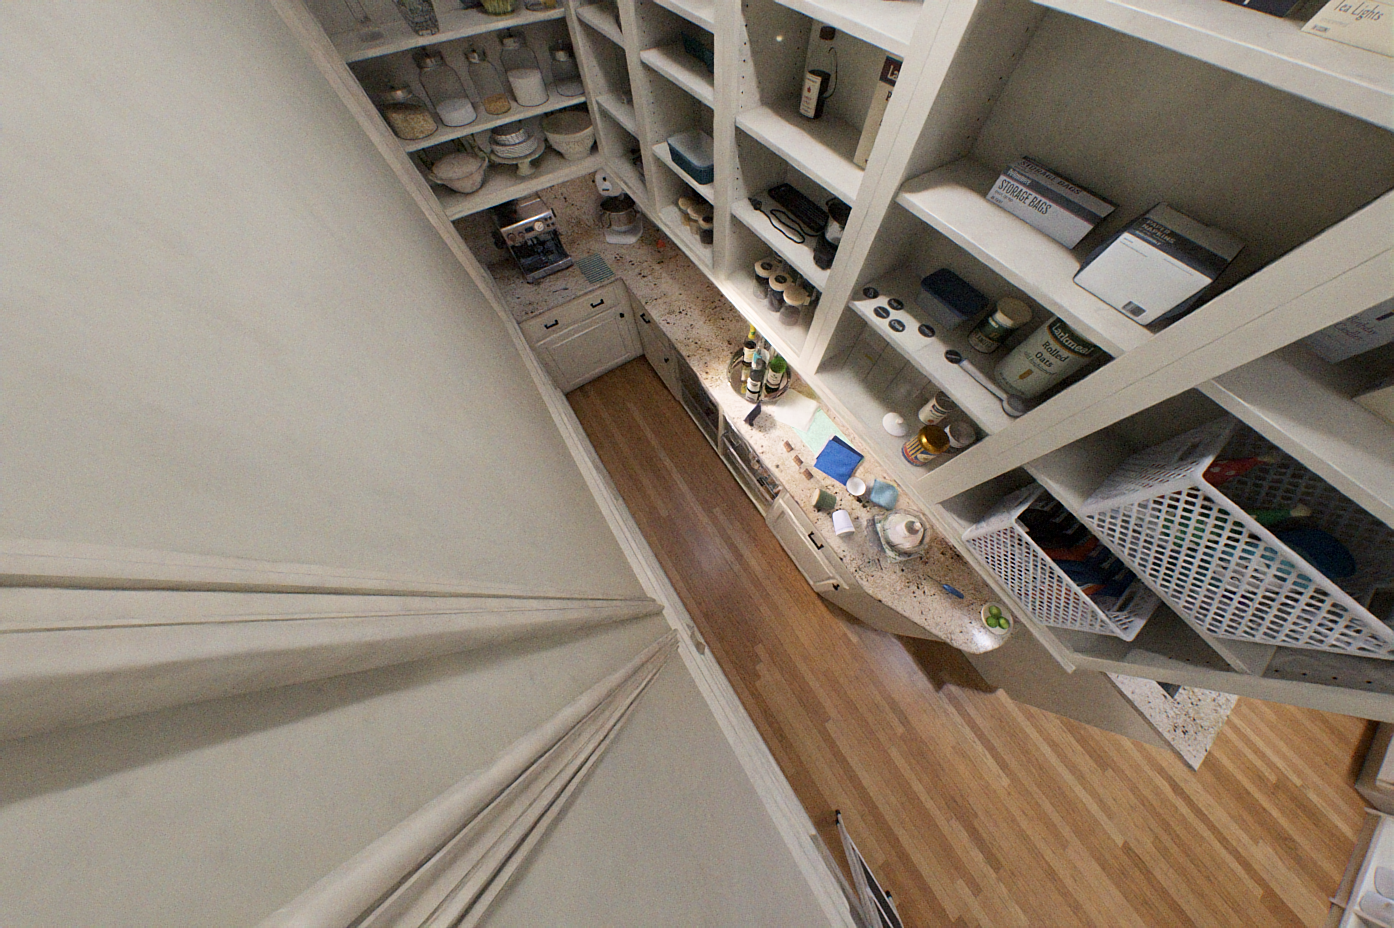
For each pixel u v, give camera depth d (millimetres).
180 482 151
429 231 1138
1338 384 461
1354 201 429
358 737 163
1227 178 501
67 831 86
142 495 136
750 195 1213
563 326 2261
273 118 452
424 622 204
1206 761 1891
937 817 1788
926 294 971
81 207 171
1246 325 398
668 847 371
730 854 525
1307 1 369
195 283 211
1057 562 908
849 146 889
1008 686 1887
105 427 136
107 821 92
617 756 386
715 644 2133
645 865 315
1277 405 442
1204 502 513
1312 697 510
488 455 544
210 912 99
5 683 77
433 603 242
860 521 1544
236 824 113
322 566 181
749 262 1485
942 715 1984
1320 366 474
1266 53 317
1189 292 480
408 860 131
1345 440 421
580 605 517
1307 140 435
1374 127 397
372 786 156
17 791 83
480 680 260
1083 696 1454
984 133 716
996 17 513
